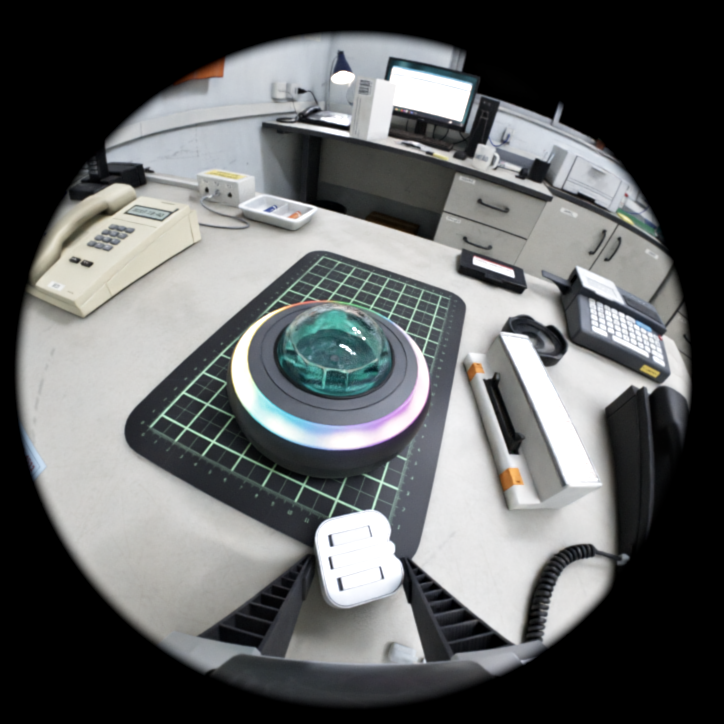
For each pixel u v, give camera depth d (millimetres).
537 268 1560
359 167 1792
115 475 188
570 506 222
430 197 1771
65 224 291
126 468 193
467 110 1385
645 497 196
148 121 786
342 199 2162
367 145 1237
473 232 1352
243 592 158
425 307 375
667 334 1261
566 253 1448
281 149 1570
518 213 1224
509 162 1570
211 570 163
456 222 1350
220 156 1190
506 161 1573
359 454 163
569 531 208
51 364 237
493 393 267
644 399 246
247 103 1179
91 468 187
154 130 829
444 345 329
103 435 205
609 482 242
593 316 376
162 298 319
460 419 267
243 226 457
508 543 198
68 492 172
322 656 142
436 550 190
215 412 231
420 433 247
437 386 286
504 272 459
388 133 1411
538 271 1568
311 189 1895
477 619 94
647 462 211
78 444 196
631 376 357
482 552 192
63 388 224
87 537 157
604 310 391
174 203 367
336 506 198
